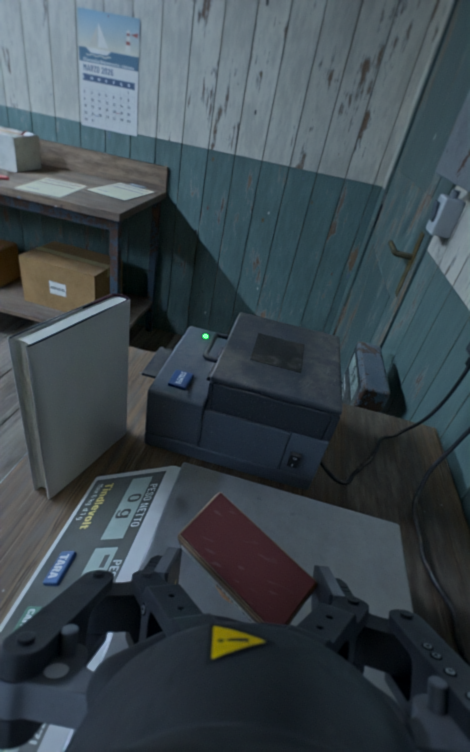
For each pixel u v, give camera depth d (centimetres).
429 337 89.4
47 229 252.4
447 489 61.8
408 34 167.5
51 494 49.3
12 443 174.9
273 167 205.5
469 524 57.1
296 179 206.1
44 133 221.6
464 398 67.6
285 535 38.3
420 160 139.0
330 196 206.9
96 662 29.4
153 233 232.2
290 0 170.0
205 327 265.3
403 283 121.4
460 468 63.2
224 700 6.1
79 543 40.6
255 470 56.1
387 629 14.9
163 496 42.1
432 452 68.3
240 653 7.3
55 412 43.6
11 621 35.3
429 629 14.2
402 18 165.3
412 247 122.0
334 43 174.3
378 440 67.3
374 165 195.3
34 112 216.8
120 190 206.4
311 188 206.8
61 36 195.3
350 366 107.2
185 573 33.8
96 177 223.4
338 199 206.9
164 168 215.6
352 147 193.3
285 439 51.8
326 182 203.8
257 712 5.8
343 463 62.7
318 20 171.4
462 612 46.1
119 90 201.9
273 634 8.0
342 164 198.0
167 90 197.6
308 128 193.1
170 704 6.2
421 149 141.6
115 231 181.7
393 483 60.9
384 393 89.3
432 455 67.7
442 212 90.2
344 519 40.9
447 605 46.2
